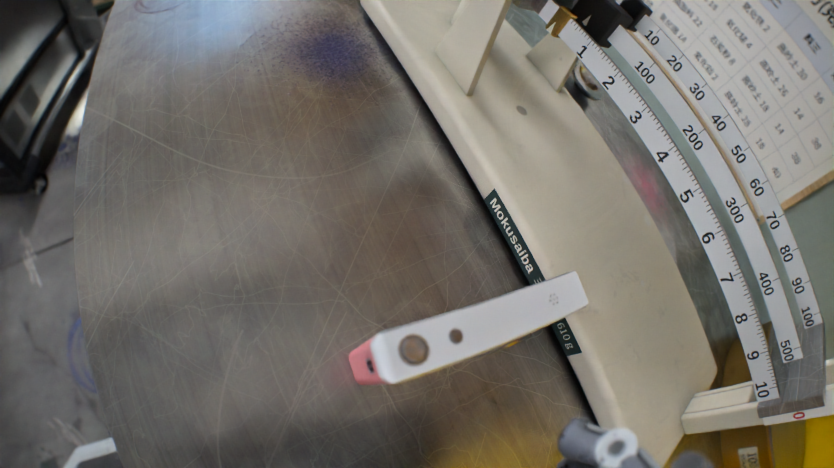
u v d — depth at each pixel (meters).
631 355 0.184
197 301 0.140
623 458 0.065
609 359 0.176
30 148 0.598
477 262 0.205
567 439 0.080
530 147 0.229
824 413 0.081
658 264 0.232
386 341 0.107
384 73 0.250
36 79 0.553
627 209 0.244
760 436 0.171
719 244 0.127
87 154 0.139
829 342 0.216
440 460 0.147
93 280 0.118
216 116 0.184
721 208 0.354
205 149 0.173
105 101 0.156
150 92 0.173
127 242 0.135
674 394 0.183
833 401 0.078
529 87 0.266
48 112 0.667
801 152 0.227
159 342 0.124
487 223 0.220
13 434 0.370
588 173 0.243
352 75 0.238
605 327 0.185
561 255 0.196
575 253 0.201
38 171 0.629
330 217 0.184
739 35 0.250
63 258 0.658
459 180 0.227
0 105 0.421
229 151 0.178
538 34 0.392
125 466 0.088
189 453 0.107
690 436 0.204
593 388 0.174
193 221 0.155
